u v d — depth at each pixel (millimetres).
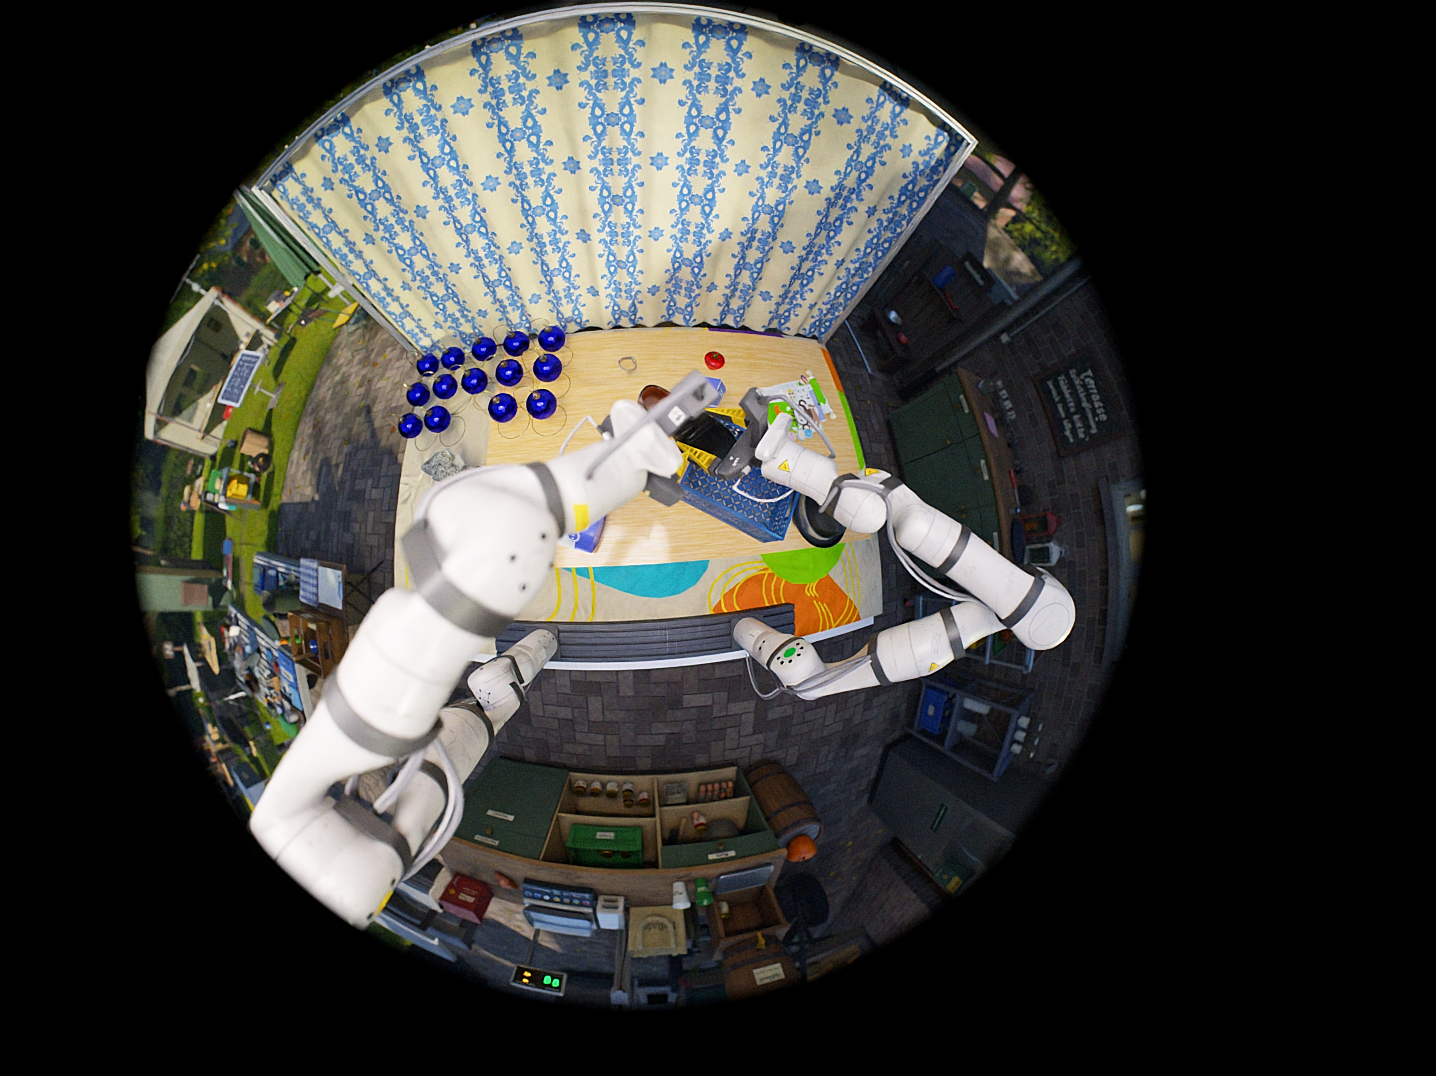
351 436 1851
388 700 83
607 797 1116
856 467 836
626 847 718
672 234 576
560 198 438
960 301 959
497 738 1378
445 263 534
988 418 852
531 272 672
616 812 1160
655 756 1363
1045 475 584
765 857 515
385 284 510
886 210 326
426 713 99
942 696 1035
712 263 668
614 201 459
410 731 88
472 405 898
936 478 1293
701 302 841
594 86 158
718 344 934
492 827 684
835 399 892
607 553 790
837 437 859
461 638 119
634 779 1227
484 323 827
